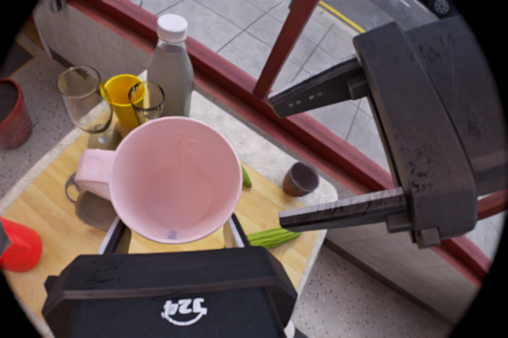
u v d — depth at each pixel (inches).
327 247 52.70
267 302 3.63
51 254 14.17
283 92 5.88
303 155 33.86
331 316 46.32
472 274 34.83
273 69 28.11
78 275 3.42
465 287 36.23
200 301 3.49
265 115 34.47
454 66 3.42
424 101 3.45
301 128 32.83
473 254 33.53
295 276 18.55
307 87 5.53
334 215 4.13
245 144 22.59
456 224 3.03
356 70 5.00
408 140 3.40
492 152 2.76
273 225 19.83
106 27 33.32
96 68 44.59
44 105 46.65
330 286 49.03
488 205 25.70
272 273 4.11
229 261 4.27
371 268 49.64
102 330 2.77
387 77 3.92
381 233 37.77
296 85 5.69
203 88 33.59
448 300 43.03
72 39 40.79
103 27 33.66
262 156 22.59
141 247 16.21
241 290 3.80
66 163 16.89
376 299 50.73
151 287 3.49
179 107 16.53
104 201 15.20
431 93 3.43
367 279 52.22
